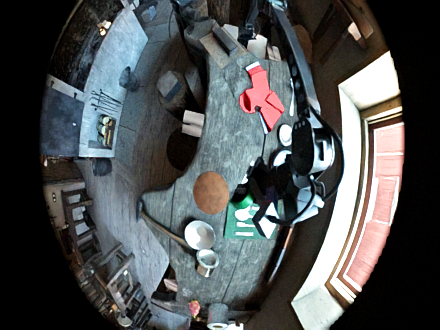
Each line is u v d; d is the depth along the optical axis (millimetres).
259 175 249
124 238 1125
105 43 607
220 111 470
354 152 257
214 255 393
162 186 495
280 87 481
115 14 572
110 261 1019
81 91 505
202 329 788
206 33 506
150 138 1263
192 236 411
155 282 1060
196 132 465
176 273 403
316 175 158
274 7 175
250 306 353
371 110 176
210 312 315
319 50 393
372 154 184
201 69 848
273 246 421
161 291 469
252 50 672
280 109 451
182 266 409
